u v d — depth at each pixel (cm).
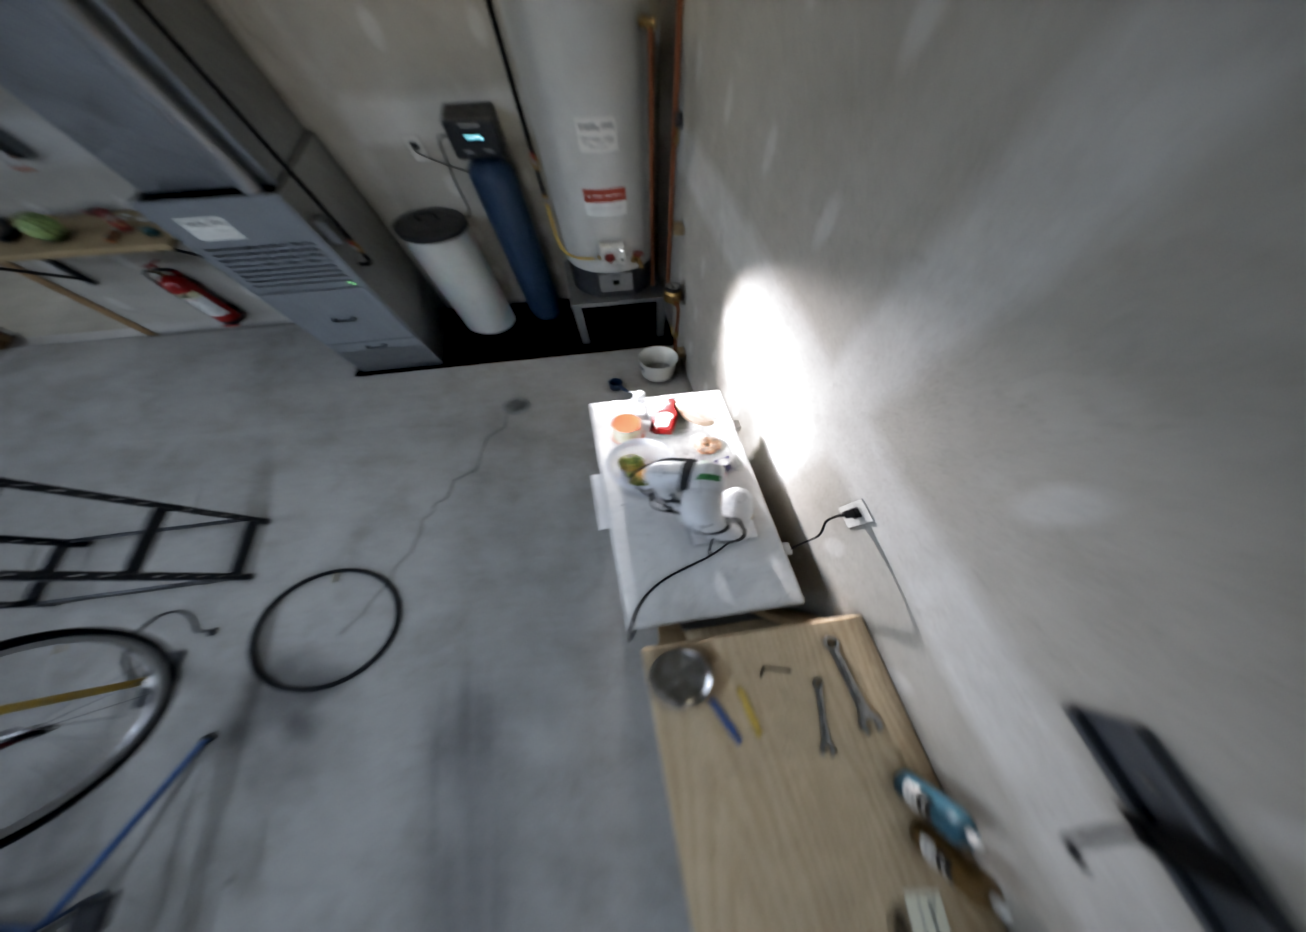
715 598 100.1
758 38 85.0
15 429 223.8
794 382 102.9
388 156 181.3
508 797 140.9
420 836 135.5
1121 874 46.5
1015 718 56.7
